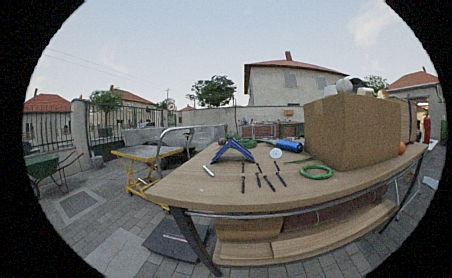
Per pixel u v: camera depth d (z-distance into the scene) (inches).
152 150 41.12
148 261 10.24
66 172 31.18
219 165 13.48
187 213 8.14
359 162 7.99
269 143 22.85
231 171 11.63
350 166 8.16
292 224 15.48
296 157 14.70
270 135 174.36
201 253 8.52
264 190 7.72
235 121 241.66
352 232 9.13
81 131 51.94
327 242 9.60
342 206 15.55
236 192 7.69
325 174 7.98
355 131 7.86
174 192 7.36
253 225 14.61
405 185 16.97
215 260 10.31
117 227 18.32
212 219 33.33
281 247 11.57
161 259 12.52
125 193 40.76
